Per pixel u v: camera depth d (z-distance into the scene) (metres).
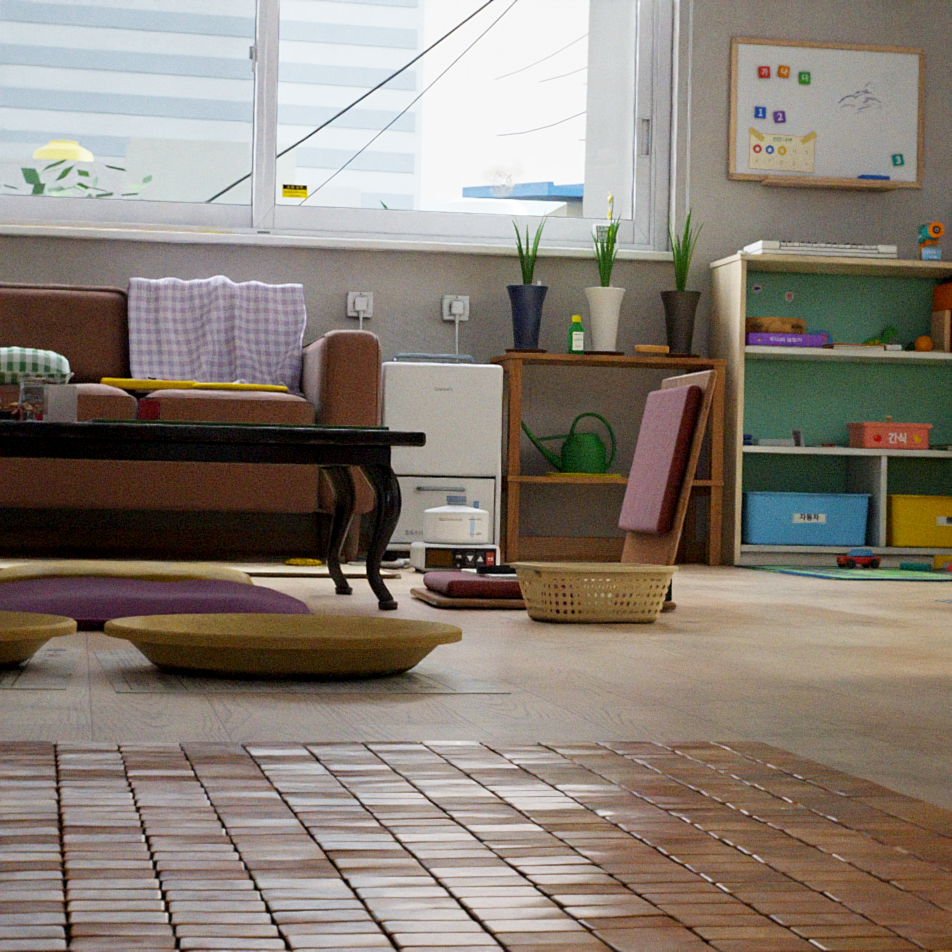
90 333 5.987
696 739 1.910
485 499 6.082
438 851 1.263
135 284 6.011
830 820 1.425
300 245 6.325
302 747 1.741
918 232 6.540
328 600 4.010
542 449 6.387
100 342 5.985
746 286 6.592
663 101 6.632
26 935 1.009
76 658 2.595
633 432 6.552
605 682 2.449
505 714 2.083
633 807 1.455
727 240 6.602
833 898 1.146
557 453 6.512
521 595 3.848
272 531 6.368
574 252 6.460
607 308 6.365
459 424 6.071
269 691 2.243
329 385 5.622
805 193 6.644
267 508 5.609
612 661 2.747
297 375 6.012
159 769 1.594
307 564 5.365
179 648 2.368
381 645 2.348
